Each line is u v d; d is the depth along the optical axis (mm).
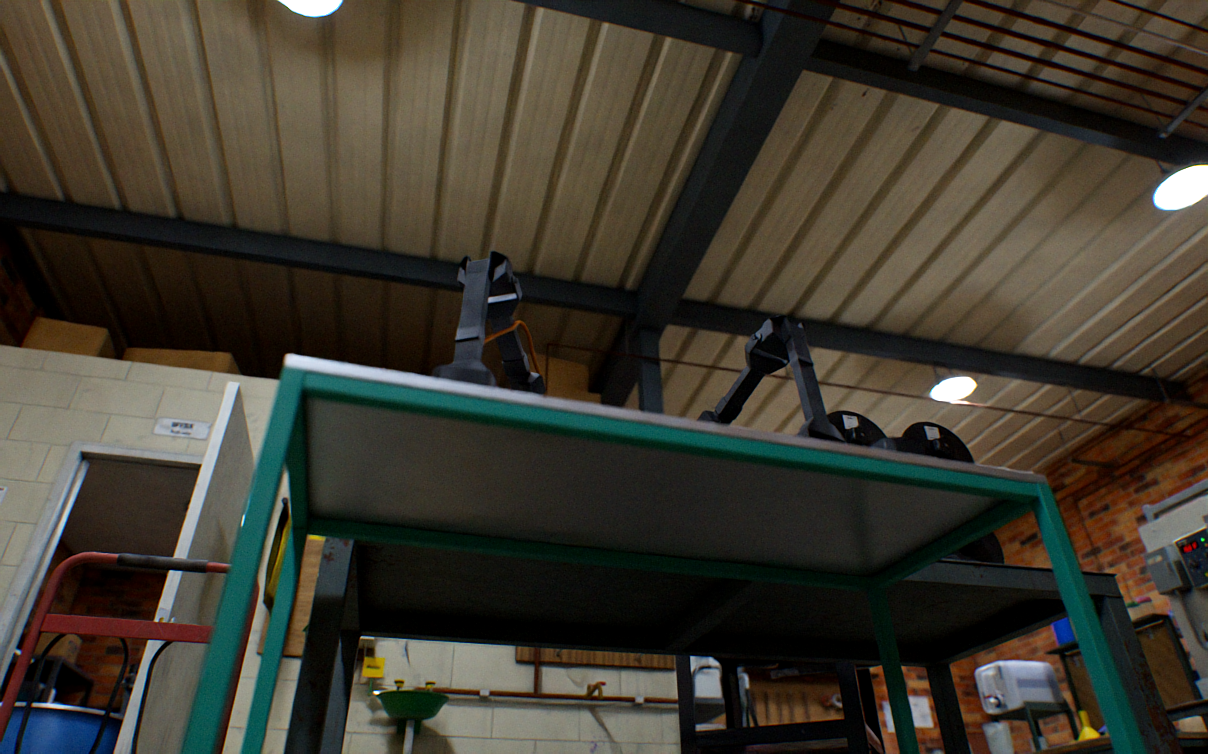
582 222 4438
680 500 1184
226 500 3157
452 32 3429
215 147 3986
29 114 3777
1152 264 4752
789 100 3743
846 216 4405
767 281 4932
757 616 1927
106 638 5882
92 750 1562
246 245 4394
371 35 3432
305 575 3500
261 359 5623
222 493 3065
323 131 3881
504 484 1133
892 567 1437
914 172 4127
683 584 1710
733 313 5075
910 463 1086
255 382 3998
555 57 3538
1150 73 3264
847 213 4386
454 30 3429
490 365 5659
